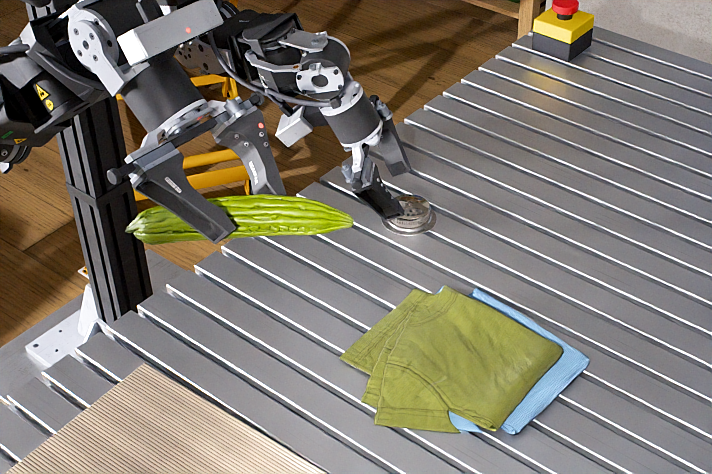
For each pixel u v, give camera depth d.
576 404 1.163
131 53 0.874
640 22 2.989
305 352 1.233
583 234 1.381
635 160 1.502
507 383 1.153
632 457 1.104
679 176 1.471
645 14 2.966
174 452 1.123
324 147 2.926
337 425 1.148
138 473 1.103
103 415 1.164
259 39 1.293
